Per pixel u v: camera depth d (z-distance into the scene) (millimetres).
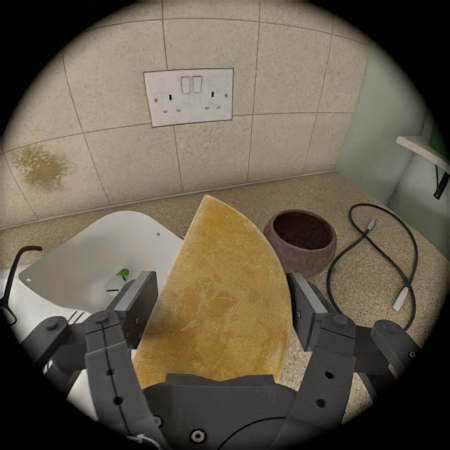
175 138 370
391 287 270
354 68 373
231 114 371
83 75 265
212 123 373
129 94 303
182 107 339
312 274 227
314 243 281
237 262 106
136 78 292
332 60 353
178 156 393
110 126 323
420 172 607
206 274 103
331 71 367
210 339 92
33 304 243
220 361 89
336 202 429
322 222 255
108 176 375
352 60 361
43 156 314
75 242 229
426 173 586
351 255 318
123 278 283
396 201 719
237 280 102
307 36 315
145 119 334
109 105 303
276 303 98
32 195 346
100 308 211
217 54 303
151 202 427
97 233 240
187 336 93
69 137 311
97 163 353
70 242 225
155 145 367
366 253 320
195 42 283
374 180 637
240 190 463
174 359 89
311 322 82
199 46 288
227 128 387
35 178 330
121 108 312
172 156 389
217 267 105
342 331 69
